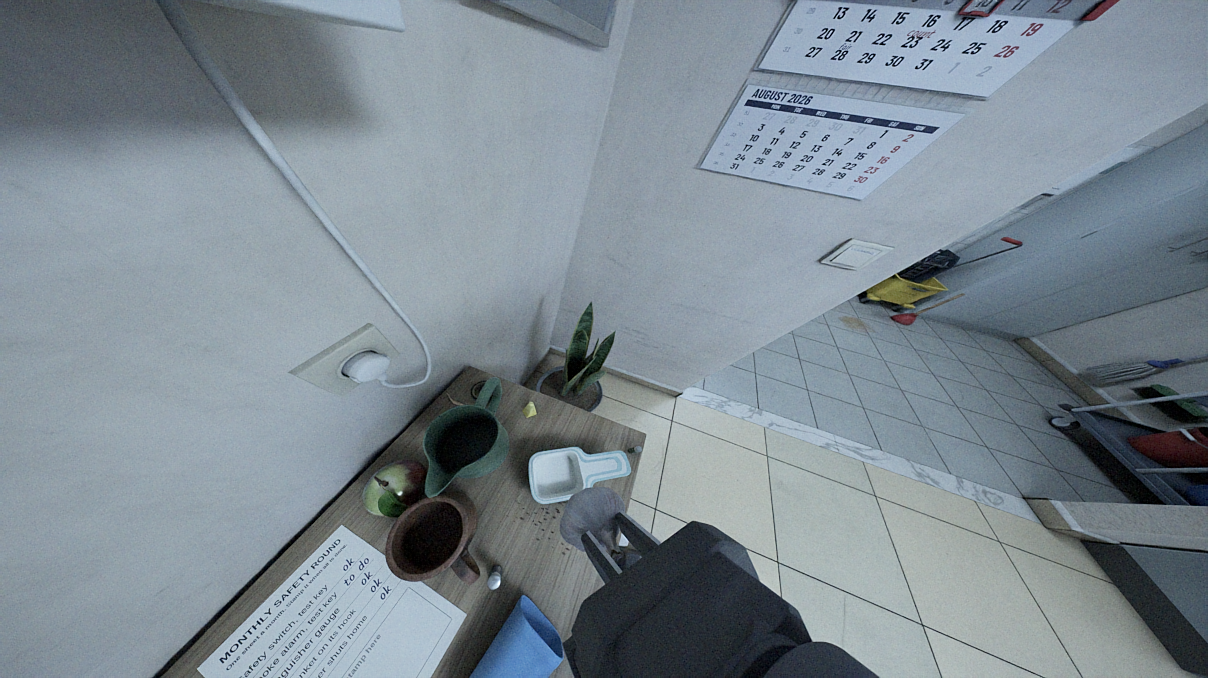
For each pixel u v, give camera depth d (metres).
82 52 0.100
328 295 0.231
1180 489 1.227
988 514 1.174
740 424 1.368
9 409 0.123
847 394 1.596
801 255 0.649
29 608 0.163
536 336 1.095
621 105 0.546
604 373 0.880
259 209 0.165
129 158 0.119
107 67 0.105
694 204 0.646
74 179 0.110
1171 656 0.899
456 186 0.298
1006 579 1.007
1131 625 0.947
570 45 0.351
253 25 0.130
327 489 0.367
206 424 0.198
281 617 0.295
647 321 1.050
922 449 1.377
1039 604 0.963
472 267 0.410
